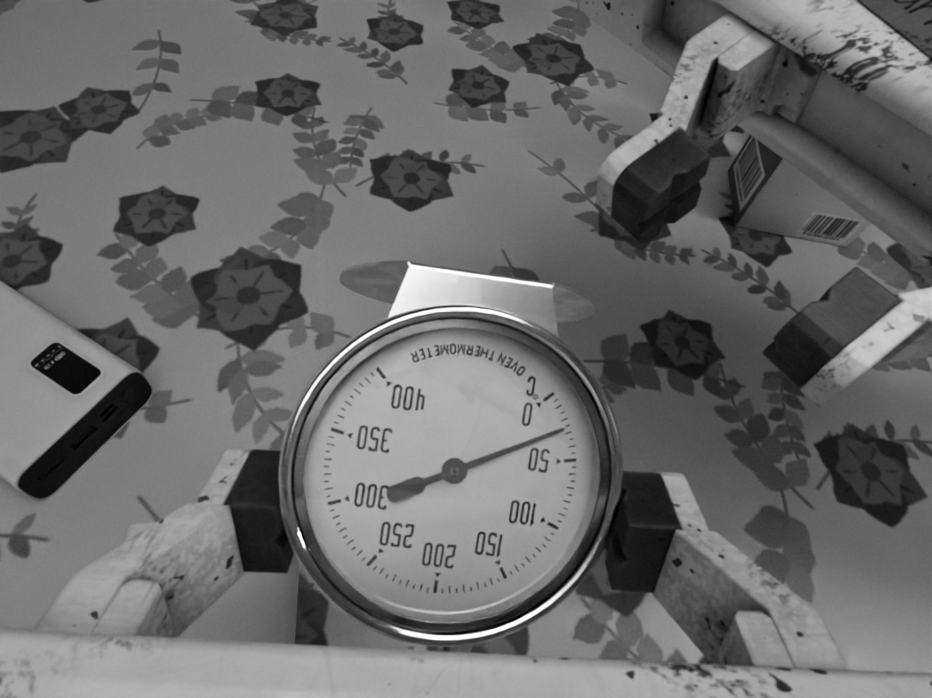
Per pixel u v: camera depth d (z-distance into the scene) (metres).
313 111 0.425
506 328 0.106
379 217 0.380
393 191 0.393
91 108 0.401
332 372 0.101
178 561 0.095
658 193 0.117
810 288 0.392
